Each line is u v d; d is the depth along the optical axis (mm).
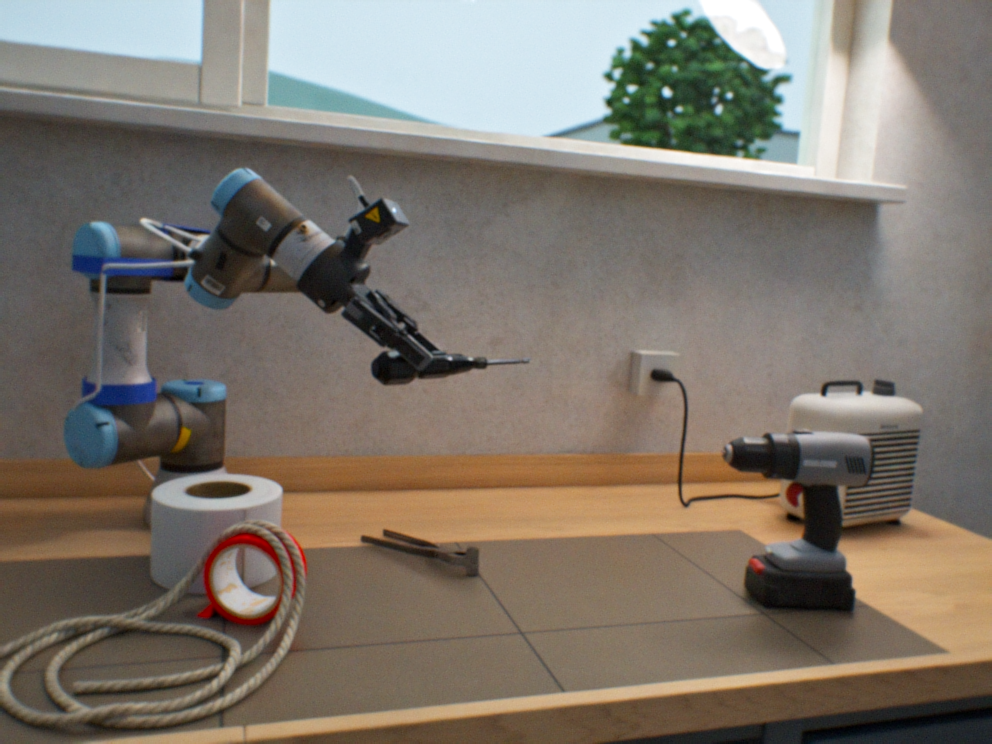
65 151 1283
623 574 1160
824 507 1085
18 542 1131
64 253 1301
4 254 1277
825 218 1708
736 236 1652
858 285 1754
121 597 983
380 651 894
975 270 1841
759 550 1298
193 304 1367
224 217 960
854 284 1751
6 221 1272
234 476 1132
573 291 1564
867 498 1406
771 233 1674
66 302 1311
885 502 1432
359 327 910
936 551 1352
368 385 1472
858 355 1778
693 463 1668
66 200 1292
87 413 1099
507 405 1555
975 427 1902
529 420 1572
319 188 1402
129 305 1111
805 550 1090
